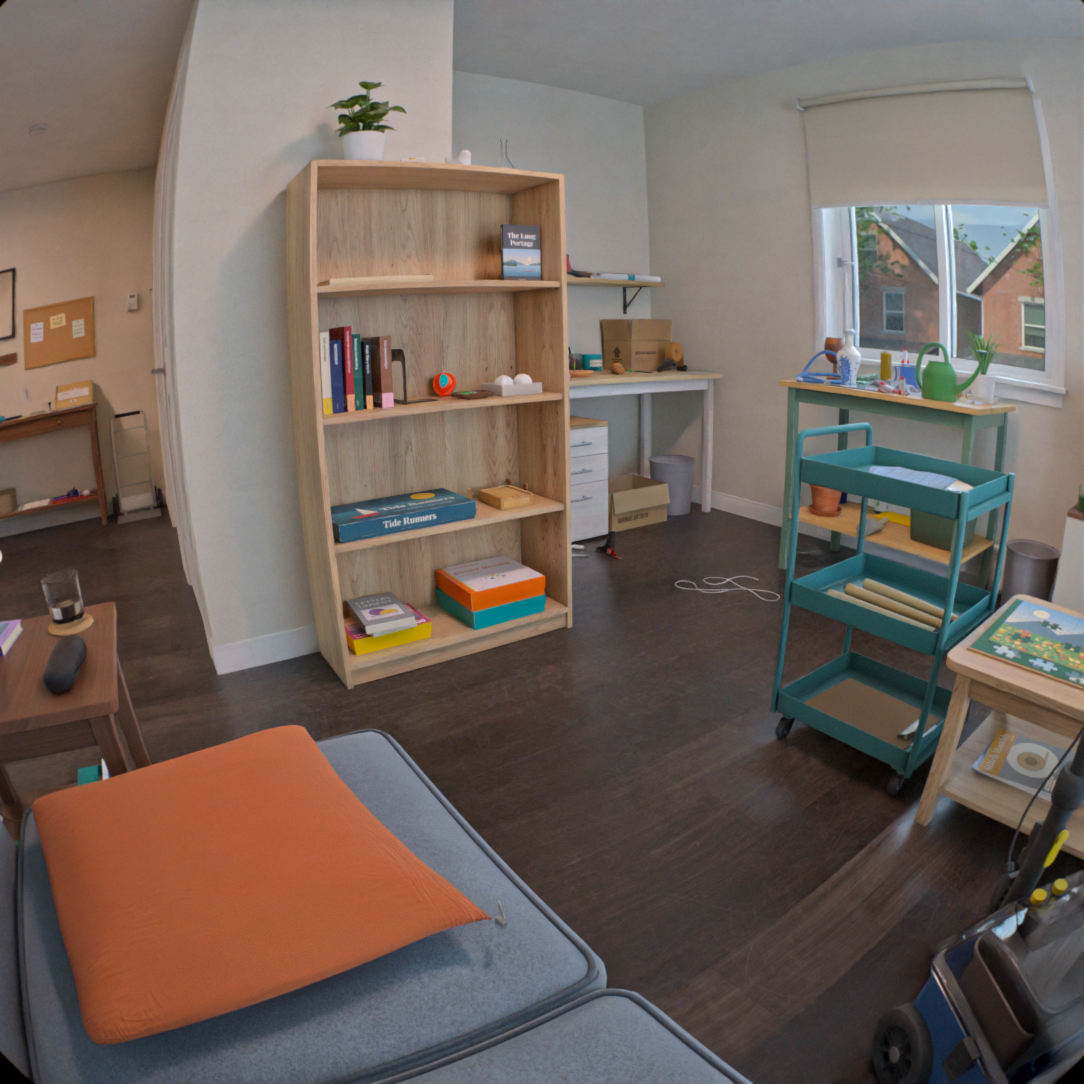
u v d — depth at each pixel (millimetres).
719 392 3662
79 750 1509
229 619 2012
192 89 1514
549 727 1765
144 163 3528
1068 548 1825
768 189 3048
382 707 1864
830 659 2042
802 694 1685
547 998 529
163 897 469
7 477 3594
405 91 1893
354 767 869
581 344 3769
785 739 1641
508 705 1879
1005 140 1883
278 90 1668
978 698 1106
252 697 1888
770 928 1034
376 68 1813
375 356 1916
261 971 447
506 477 2437
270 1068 402
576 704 1876
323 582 1956
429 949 565
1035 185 1845
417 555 2313
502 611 2218
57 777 1372
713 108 3172
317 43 1676
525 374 2179
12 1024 360
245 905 488
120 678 1139
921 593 1551
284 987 450
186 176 1604
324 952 485
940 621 1339
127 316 3877
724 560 2990
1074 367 1965
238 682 1971
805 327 3089
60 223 3381
